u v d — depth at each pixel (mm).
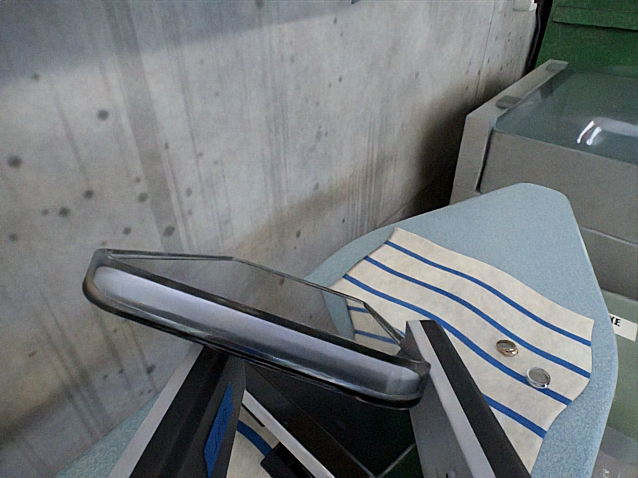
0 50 382
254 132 663
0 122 401
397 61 917
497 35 1334
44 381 537
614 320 819
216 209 660
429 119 1155
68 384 566
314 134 784
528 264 618
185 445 68
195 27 521
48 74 418
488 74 1403
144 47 482
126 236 553
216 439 83
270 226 781
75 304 531
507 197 770
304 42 677
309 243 908
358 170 957
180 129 557
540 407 432
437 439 79
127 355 627
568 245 654
